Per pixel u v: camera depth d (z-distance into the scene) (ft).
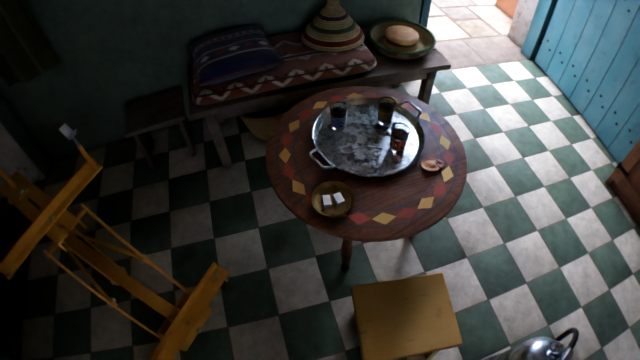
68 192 3.426
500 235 4.720
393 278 4.434
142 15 4.541
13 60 3.998
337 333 4.042
